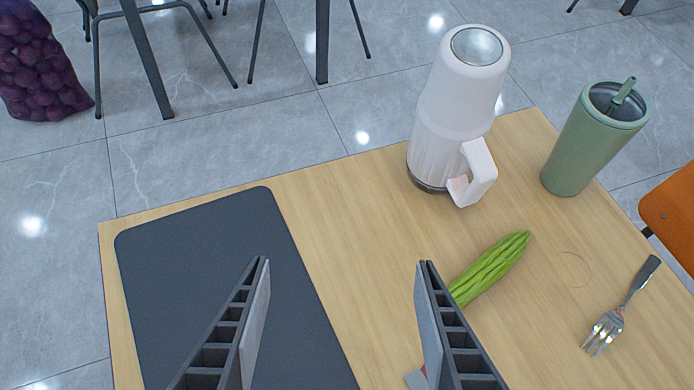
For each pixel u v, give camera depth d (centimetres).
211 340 12.8
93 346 131.9
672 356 61.4
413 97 192.8
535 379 59.1
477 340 12.6
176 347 59.1
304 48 207.0
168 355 58.5
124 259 65.5
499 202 74.0
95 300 139.3
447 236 70.1
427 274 15.6
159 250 66.5
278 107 186.4
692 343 62.5
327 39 177.4
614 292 66.2
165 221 69.2
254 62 186.2
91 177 163.8
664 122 191.0
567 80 202.7
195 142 174.6
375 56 206.1
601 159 65.9
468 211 72.8
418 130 64.2
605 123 60.5
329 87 194.0
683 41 221.6
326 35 175.7
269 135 178.1
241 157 171.6
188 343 59.5
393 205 72.8
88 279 142.9
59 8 215.2
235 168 168.7
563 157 69.2
